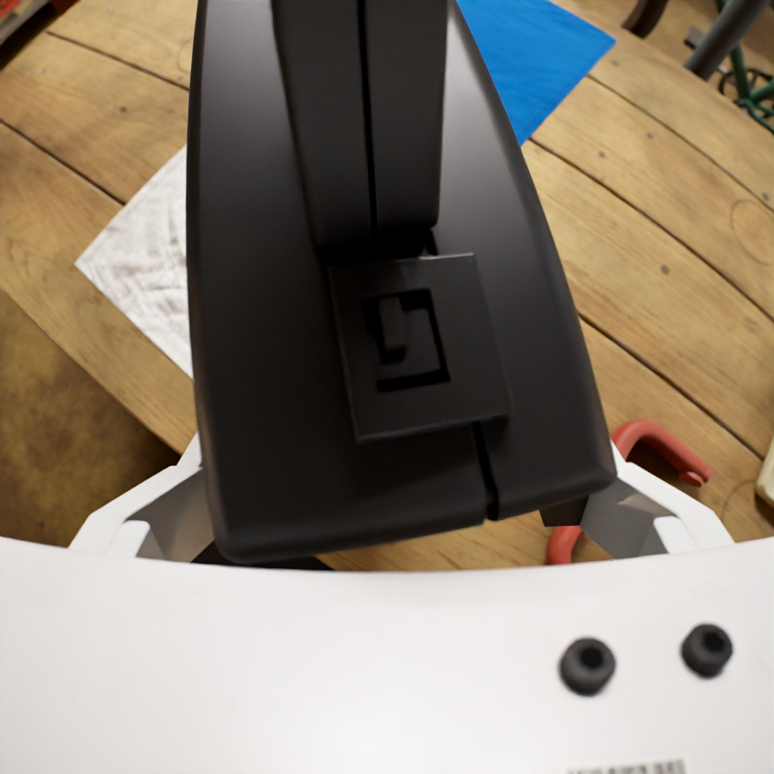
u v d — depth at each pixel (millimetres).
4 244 356
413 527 63
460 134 76
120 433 1122
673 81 440
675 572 52
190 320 68
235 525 61
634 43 448
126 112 390
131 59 405
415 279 64
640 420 337
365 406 59
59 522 1064
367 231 69
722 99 442
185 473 84
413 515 63
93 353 342
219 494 62
